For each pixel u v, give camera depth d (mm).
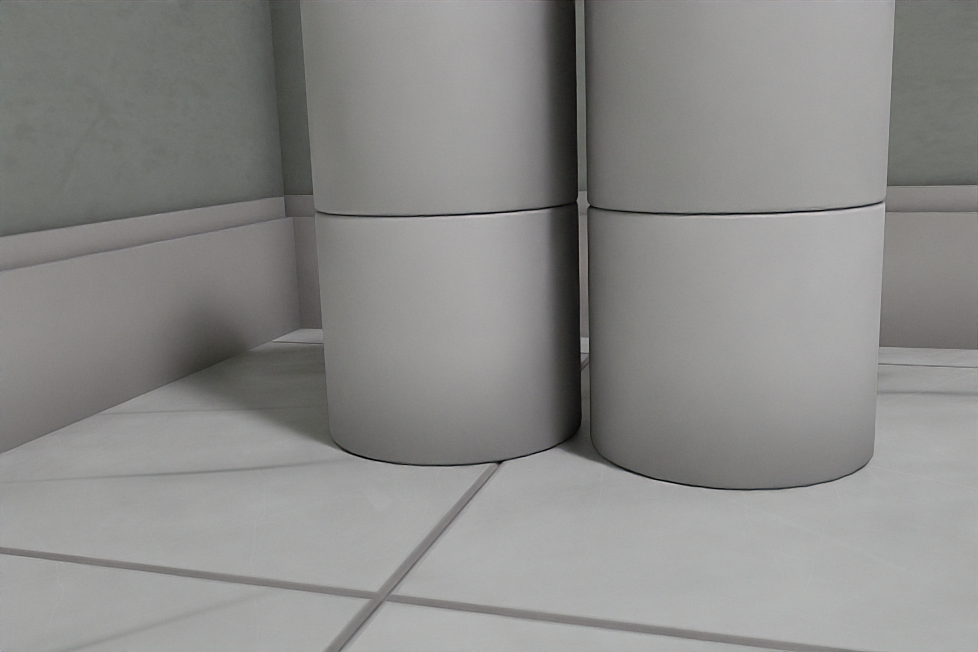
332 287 386
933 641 239
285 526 324
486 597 269
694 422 341
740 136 317
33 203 441
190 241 536
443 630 252
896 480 346
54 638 255
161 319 513
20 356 420
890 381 476
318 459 390
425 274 361
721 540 301
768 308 327
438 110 349
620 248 350
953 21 516
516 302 370
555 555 294
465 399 371
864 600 260
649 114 330
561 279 385
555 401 391
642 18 325
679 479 348
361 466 380
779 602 261
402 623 257
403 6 343
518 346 374
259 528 323
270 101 637
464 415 372
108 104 487
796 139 317
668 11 319
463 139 352
